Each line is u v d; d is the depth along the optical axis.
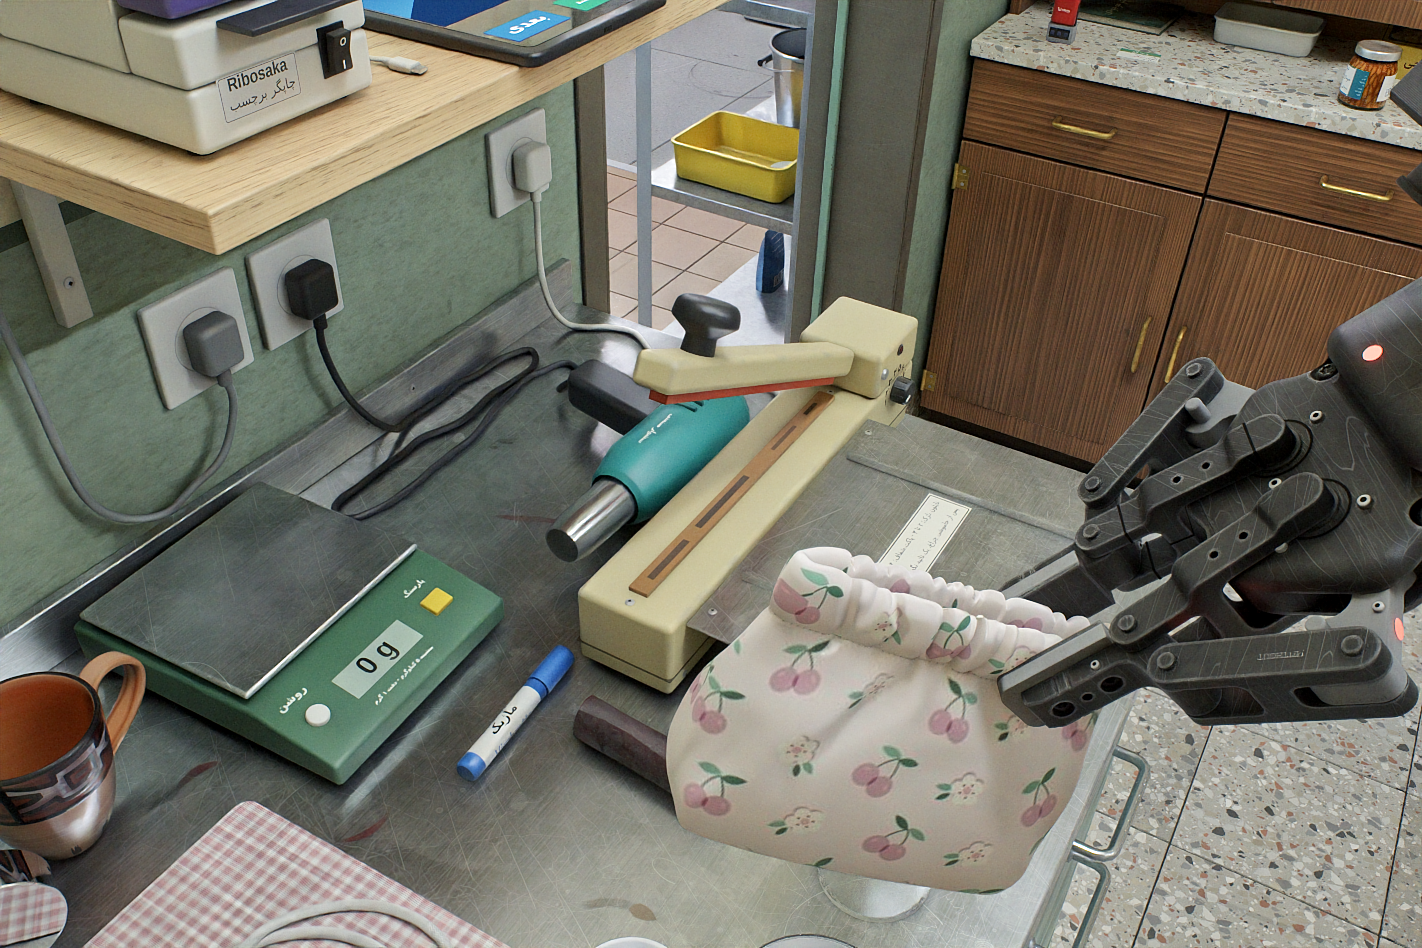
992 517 0.975
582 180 1.310
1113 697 0.361
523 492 1.091
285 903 0.762
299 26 0.677
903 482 1.008
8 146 0.677
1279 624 0.348
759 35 4.830
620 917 0.763
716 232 3.489
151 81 0.645
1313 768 2.029
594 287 1.402
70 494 0.891
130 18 0.629
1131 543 0.385
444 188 1.132
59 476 0.878
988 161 2.326
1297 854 1.895
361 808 0.822
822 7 2.109
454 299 1.199
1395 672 0.300
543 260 1.307
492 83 0.770
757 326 2.893
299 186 0.662
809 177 2.296
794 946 0.685
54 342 0.839
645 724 0.886
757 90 4.365
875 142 2.190
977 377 2.582
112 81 0.658
